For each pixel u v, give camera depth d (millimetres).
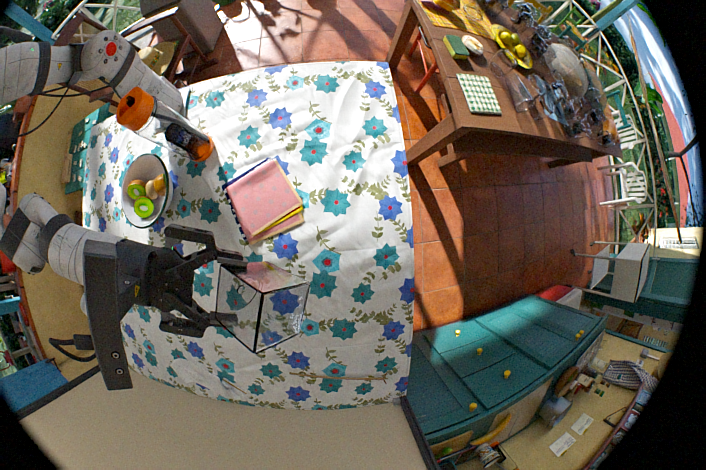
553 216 1280
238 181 453
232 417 371
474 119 546
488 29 576
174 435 239
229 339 448
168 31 975
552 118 553
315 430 353
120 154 476
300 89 484
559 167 1308
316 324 452
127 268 157
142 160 416
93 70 181
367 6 1384
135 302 163
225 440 280
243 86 485
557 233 1270
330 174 472
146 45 1377
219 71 1339
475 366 683
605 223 1274
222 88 485
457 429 373
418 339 1066
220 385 435
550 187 1295
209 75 1337
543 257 1261
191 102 483
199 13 987
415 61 1346
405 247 463
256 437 312
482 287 1249
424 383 691
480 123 546
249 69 1340
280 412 419
